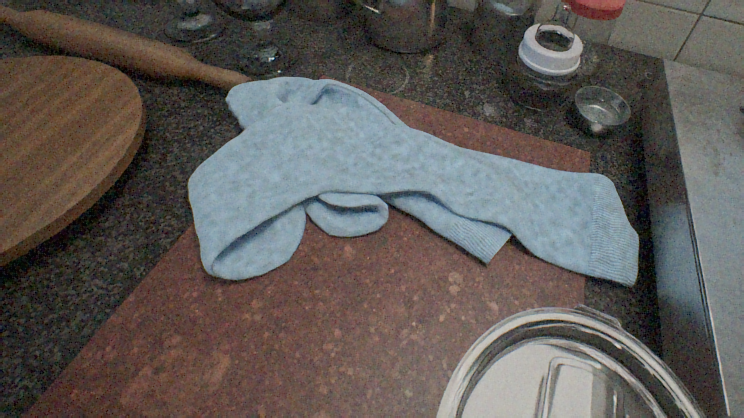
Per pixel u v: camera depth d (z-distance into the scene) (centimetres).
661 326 28.5
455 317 29.9
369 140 39.1
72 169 31.4
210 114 42.1
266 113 37.7
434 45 54.3
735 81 41.6
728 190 30.8
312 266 31.5
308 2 54.6
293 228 32.3
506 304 30.9
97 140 33.6
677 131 35.1
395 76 49.7
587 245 34.0
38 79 37.9
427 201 34.7
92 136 33.9
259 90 39.6
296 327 28.3
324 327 28.5
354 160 36.2
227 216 30.3
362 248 33.0
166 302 28.6
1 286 28.4
